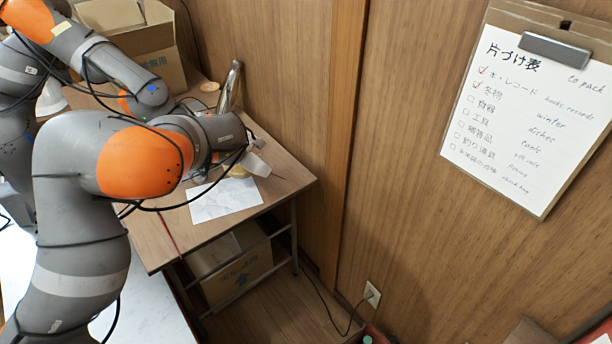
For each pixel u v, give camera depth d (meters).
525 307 0.789
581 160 0.550
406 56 0.761
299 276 1.805
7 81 1.007
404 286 1.174
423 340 1.224
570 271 0.663
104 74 0.964
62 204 0.526
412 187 0.928
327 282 1.709
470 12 0.609
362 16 0.794
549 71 0.533
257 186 1.235
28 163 1.122
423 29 0.698
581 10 0.484
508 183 0.671
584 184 0.577
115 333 1.004
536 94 0.562
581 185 0.582
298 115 1.265
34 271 0.528
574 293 0.676
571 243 0.638
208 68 1.839
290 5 1.023
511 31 0.553
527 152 0.615
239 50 1.436
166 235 1.075
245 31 1.322
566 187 0.587
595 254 0.611
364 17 0.796
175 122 0.686
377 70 0.849
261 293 1.734
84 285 0.525
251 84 1.483
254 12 1.208
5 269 1.152
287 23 1.074
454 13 0.633
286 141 1.442
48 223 0.520
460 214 0.829
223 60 1.623
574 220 0.616
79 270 0.519
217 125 0.827
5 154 1.062
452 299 0.993
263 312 1.663
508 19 0.549
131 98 1.008
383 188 1.035
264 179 1.262
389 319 1.369
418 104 0.791
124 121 0.539
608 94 0.486
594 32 0.470
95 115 0.533
